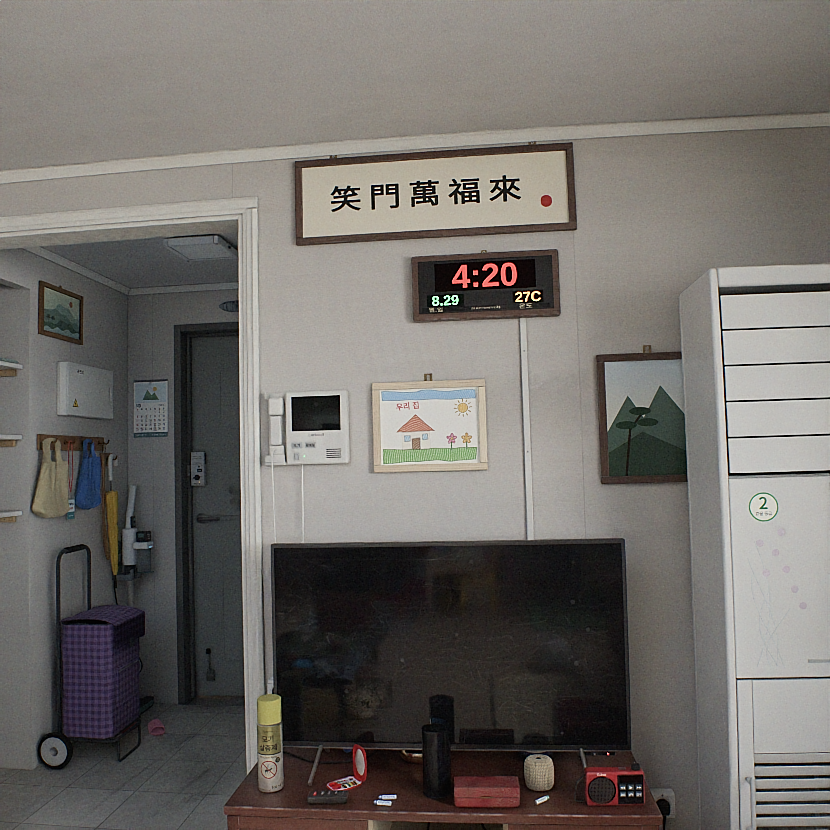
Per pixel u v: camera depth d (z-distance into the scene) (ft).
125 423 12.916
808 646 5.472
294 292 7.293
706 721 6.100
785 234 6.814
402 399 7.082
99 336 12.109
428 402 7.053
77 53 5.482
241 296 7.336
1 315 10.255
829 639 5.458
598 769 5.599
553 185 7.042
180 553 12.707
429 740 5.791
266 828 5.664
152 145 7.187
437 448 7.020
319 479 7.158
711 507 5.855
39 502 10.048
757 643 5.515
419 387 7.038
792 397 5.597
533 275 6.936
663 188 6.961
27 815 8.499
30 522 10.074
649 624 6.747
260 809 5.659
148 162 7.482
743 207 6.870
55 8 4.905
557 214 7.022
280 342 7.279
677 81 6.177
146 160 7.466
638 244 6.957
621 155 7.022
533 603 6.223
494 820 5.464
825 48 5.642
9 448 10.125
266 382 7.271
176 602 12.665
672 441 6.789
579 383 6.943
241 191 7.415
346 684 6.353
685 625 6.711
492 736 6.195
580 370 6.949
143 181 7.538
